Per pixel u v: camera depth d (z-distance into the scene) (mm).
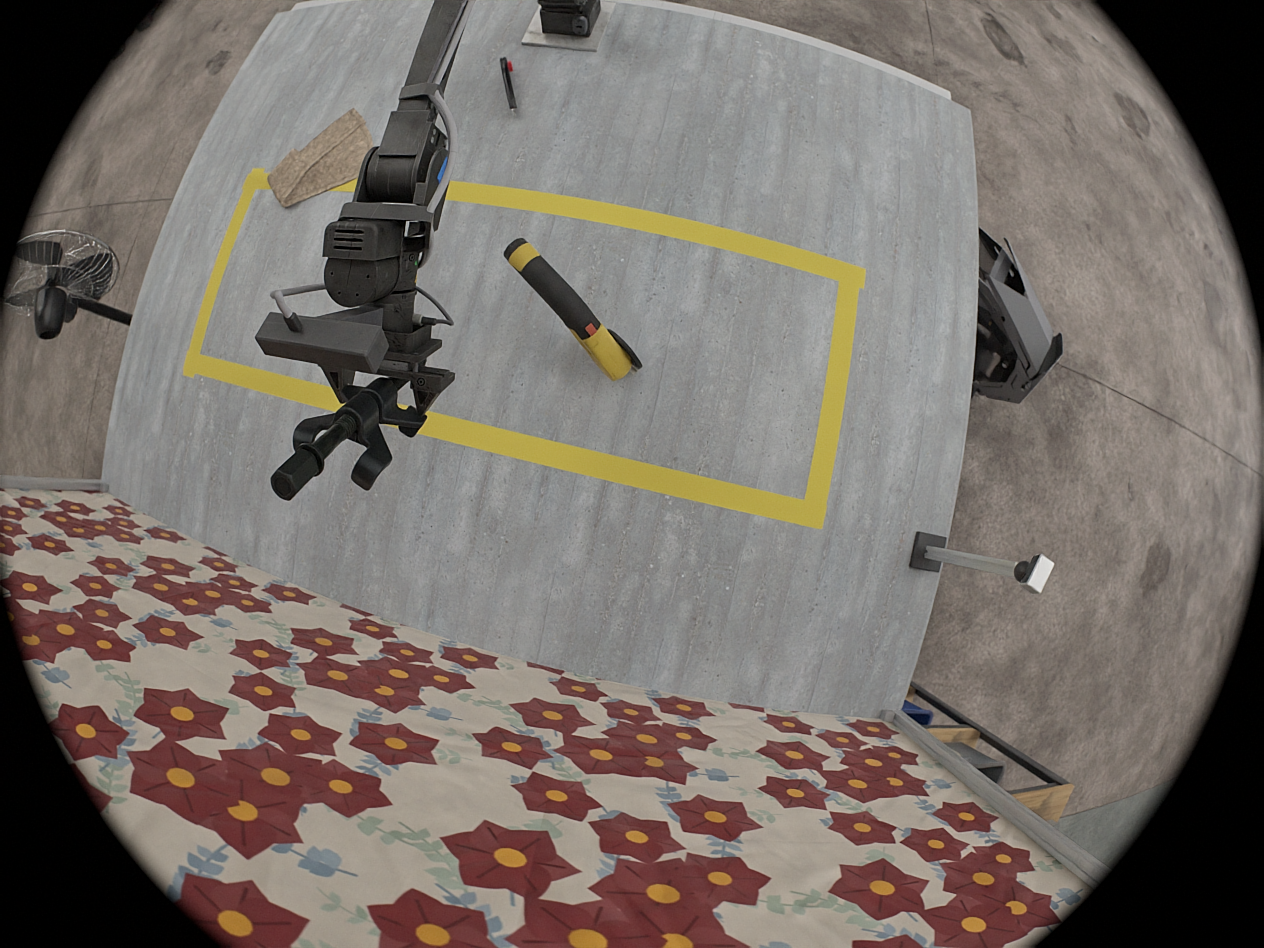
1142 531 1738
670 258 913
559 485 890
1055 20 1920
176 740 321
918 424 902
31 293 693
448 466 890
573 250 913
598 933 289
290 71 938
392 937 229
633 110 931
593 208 917
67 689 273
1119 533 1737
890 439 900
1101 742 1677
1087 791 1660
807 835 466
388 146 459
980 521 1734
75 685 288
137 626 464
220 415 890
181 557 753
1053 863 343
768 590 883
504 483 889
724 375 903
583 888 342
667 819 476
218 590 697
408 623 873
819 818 504
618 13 947
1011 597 1719
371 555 879
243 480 883
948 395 906
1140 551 1733
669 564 884
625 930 297
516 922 283
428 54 455
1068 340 1781
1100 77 1899
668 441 896
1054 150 1841
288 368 896
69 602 406
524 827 414
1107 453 1756
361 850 309
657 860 400
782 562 886
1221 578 1727
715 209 920
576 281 909
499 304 906
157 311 901
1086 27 1934
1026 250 1800
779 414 900
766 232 918
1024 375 1393
